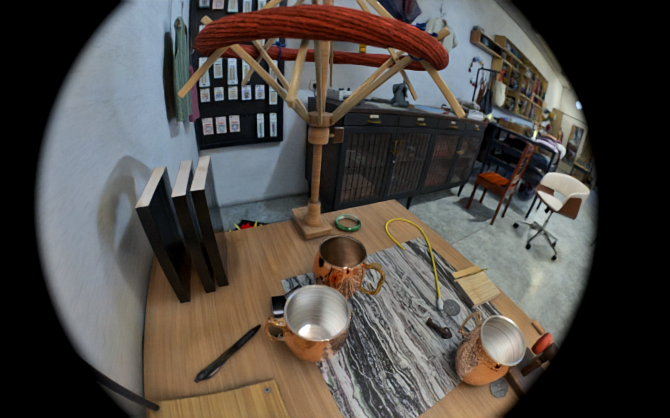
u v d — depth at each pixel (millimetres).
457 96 2667
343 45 1793
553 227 2164
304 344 243
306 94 1926
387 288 420
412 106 1961
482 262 1651
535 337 284
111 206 287
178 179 315
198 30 1268
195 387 234
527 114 3326
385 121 1581
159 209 295
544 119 4279
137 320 286
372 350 311
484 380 205
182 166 357
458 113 274
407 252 512
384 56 465
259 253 486
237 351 296
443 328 334
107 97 270
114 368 171
